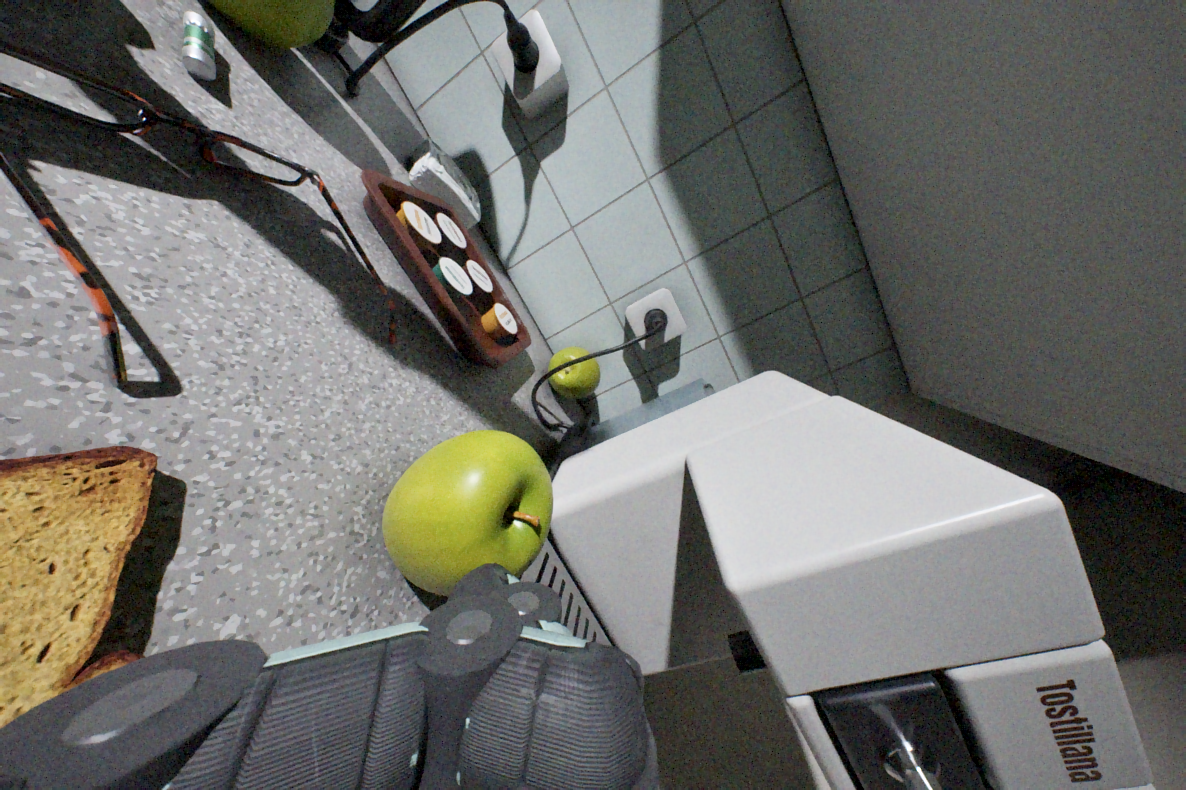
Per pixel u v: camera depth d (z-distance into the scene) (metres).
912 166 0.342
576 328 0.553
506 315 0.387
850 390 0.521
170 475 0.114
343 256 0.232
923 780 0.109
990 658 0.106
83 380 0.106
